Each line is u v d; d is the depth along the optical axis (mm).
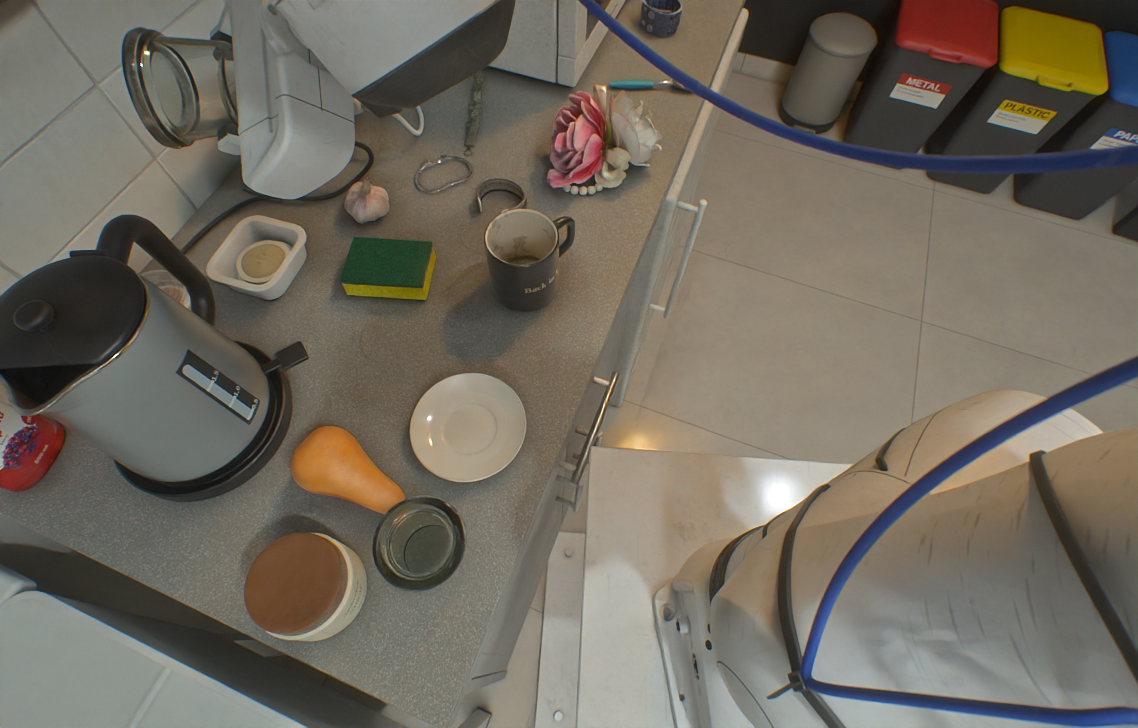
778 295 1802
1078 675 178
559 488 985
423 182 794
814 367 1680
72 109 590
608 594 609
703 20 987
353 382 646
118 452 493
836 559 255
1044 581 185
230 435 548
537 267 620
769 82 2303
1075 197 1901
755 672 258
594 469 674
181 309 493
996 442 145
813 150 2118
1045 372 1683
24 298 431
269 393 603
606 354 987
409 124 851
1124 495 173
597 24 876
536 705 1264
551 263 634
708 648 510
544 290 665
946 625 212
